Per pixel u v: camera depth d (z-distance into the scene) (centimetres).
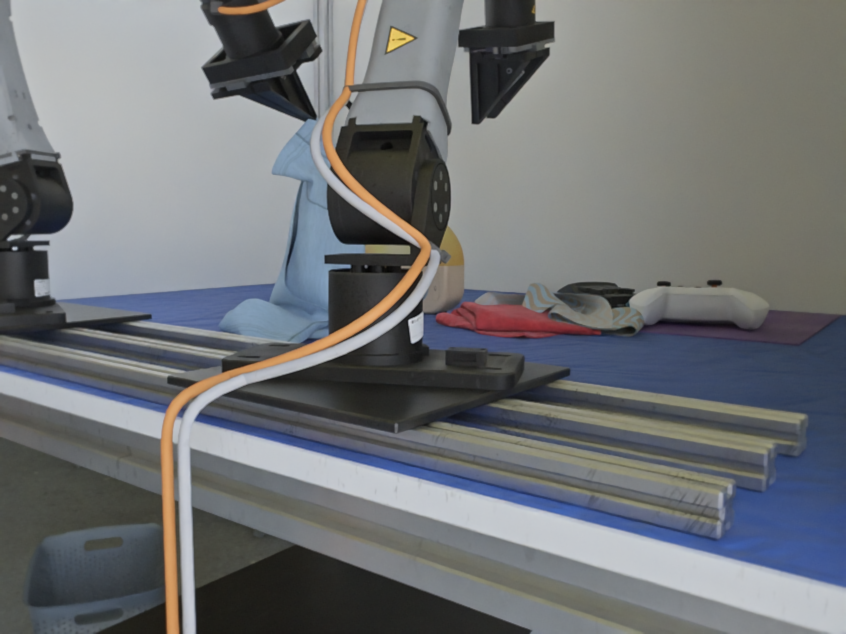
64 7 118.1
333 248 85.7
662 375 63.5
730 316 91.0
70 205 79.8
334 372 47.2
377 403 41.6
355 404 41.3
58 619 143.5
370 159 48.7
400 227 45.8
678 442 37.8
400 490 38.2
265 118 151.0
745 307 87.5
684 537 30.6
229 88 77.5
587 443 40.8
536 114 133.4
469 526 35.9
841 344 80.7
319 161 45.9
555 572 34.5
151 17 129.9
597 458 34.3
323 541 43.4
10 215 74.4
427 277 43.4
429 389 45.2
